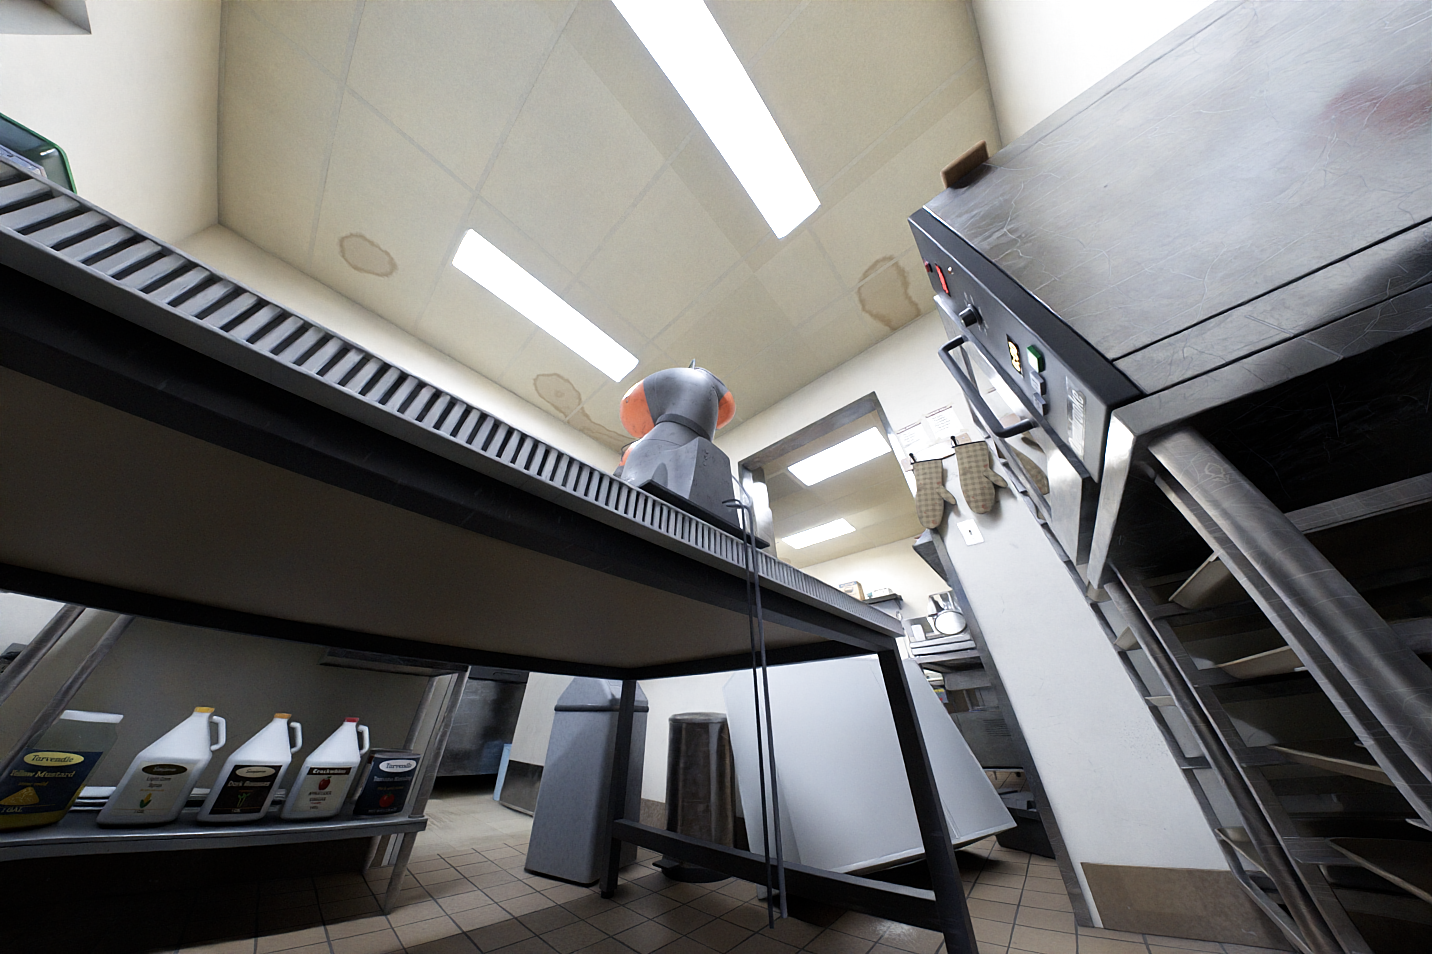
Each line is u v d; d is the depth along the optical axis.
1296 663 0.351
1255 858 0.608
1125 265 0.408
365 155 1.552
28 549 0.530
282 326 0.214
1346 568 0.422
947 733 1.637
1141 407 0.343
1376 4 0.313
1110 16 0.774
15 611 0.923
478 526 0.322
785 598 0.620
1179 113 0.432
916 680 1.861
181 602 0.774
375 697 1.528
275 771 0.975
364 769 1.289
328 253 1.901
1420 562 0.418
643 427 0.782
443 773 2.537
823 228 1.855
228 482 0.349
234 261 1.734
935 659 2.410
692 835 1.383
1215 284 0.337
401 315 2.232
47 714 0.867
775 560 0.571
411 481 0.269
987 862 1.341
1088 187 0.486
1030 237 0.519
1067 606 1.212
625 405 0.787
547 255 1.957
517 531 0.331
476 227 1.832
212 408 0.199
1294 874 0.433
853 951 0.859
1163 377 0.339
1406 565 0.426
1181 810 0.842
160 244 0.180
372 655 1.190
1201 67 0.432
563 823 1.396
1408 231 0.245
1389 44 0.294
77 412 0.260
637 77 1.383
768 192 1.667
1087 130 0.527
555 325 2.243
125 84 1.014
